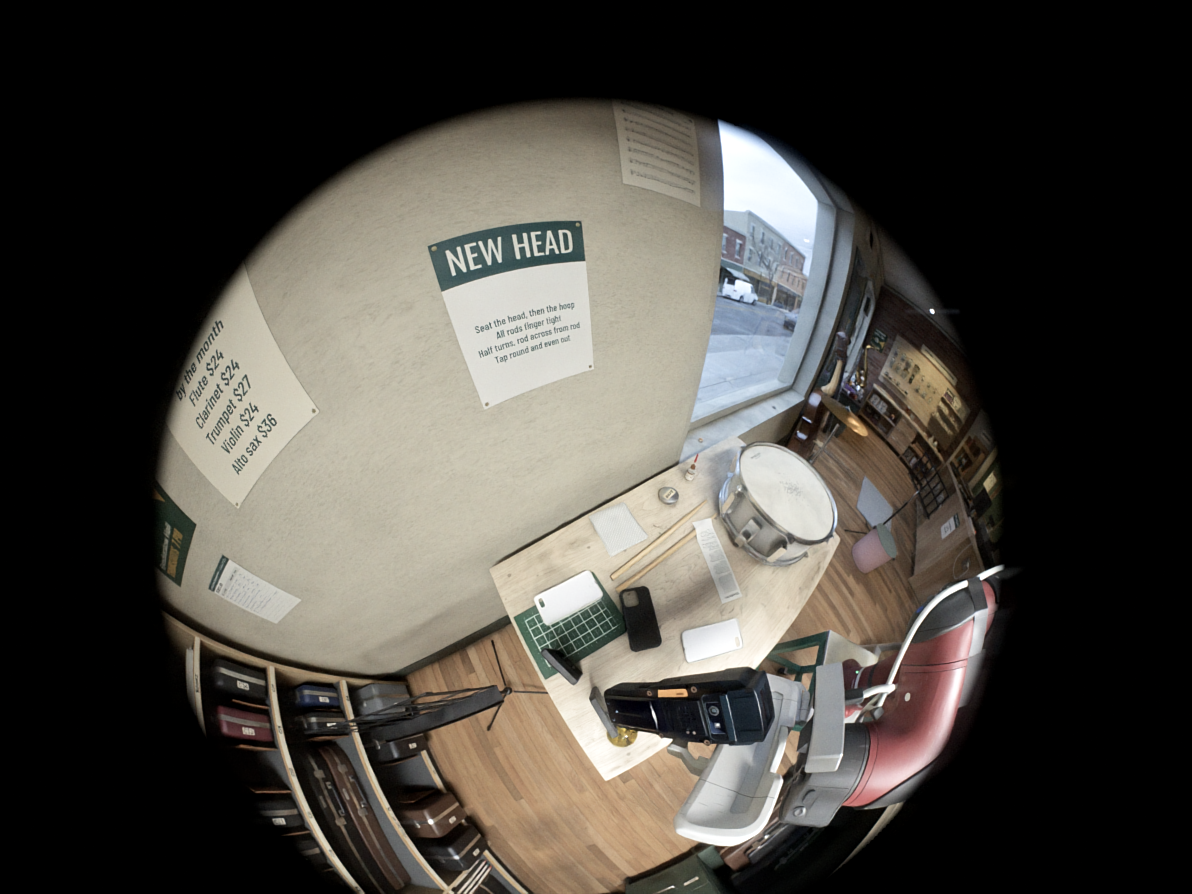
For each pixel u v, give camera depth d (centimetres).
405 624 73.8
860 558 107.2
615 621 54.8
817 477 53.1
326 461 26.1
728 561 59.3
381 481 36.2
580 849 52.5
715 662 46.5
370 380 23.4
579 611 56.9
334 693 56.3
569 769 83.1
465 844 39.4
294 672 40.3
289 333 9.3
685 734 16.7
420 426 34.2
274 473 19.1
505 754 88.2
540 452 54.1
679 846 45.9
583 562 64.0
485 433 42.9
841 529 130.1
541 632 54.9
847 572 111.5
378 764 63.0
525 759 86.8
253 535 19.5
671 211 17.8
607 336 38.9
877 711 5.6
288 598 32.9
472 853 36.2
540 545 67.8
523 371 37.1
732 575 57.0
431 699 104.1
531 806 70.5
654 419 65.7
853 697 7.0
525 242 18.9
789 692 15.7
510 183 9.4
